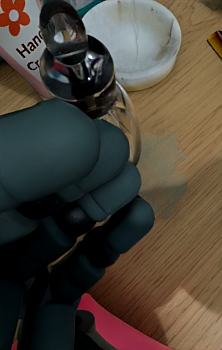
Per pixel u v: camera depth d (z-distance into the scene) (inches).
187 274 6.16
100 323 4.09
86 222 1.99
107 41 8.02
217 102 7.69
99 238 2.32
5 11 4.50
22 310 2.18
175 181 6.92
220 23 8.69
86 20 7.85
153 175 6.99
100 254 2.26
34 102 7.85
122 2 8.10
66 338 2.05
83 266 2.23
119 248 2.29
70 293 2.24
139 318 5.88
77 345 2.37
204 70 8.08
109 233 2.27
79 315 2.96
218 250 6.32
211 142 7.27
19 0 4.62
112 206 2.00
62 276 2.24
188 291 6.04
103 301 6.02
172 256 6.30
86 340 2.40
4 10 4.47
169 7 8.99
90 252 2.28
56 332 2.01
